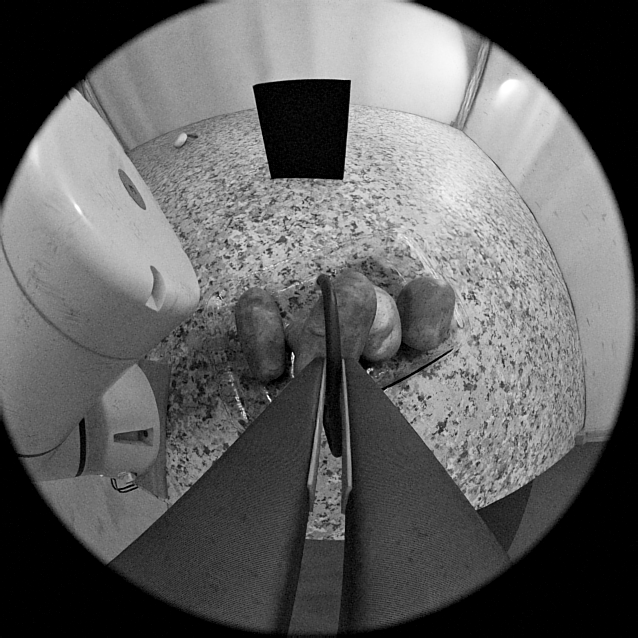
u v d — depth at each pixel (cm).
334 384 9.7
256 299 21.4
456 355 23.5
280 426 5.5
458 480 17.1
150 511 69.9
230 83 49.0
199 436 21.1
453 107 48.6
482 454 18.0
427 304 18.8
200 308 27.5
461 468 17.8
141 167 50.9
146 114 51.4
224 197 36.2
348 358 10.1
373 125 49.5
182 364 24.6
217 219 33.8
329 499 18.1
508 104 23.8
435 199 34.4
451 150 45.1
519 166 34.1
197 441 20.9
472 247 29.9
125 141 60.8
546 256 29.5
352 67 43.5
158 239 8.2
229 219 33.6
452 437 19.6
